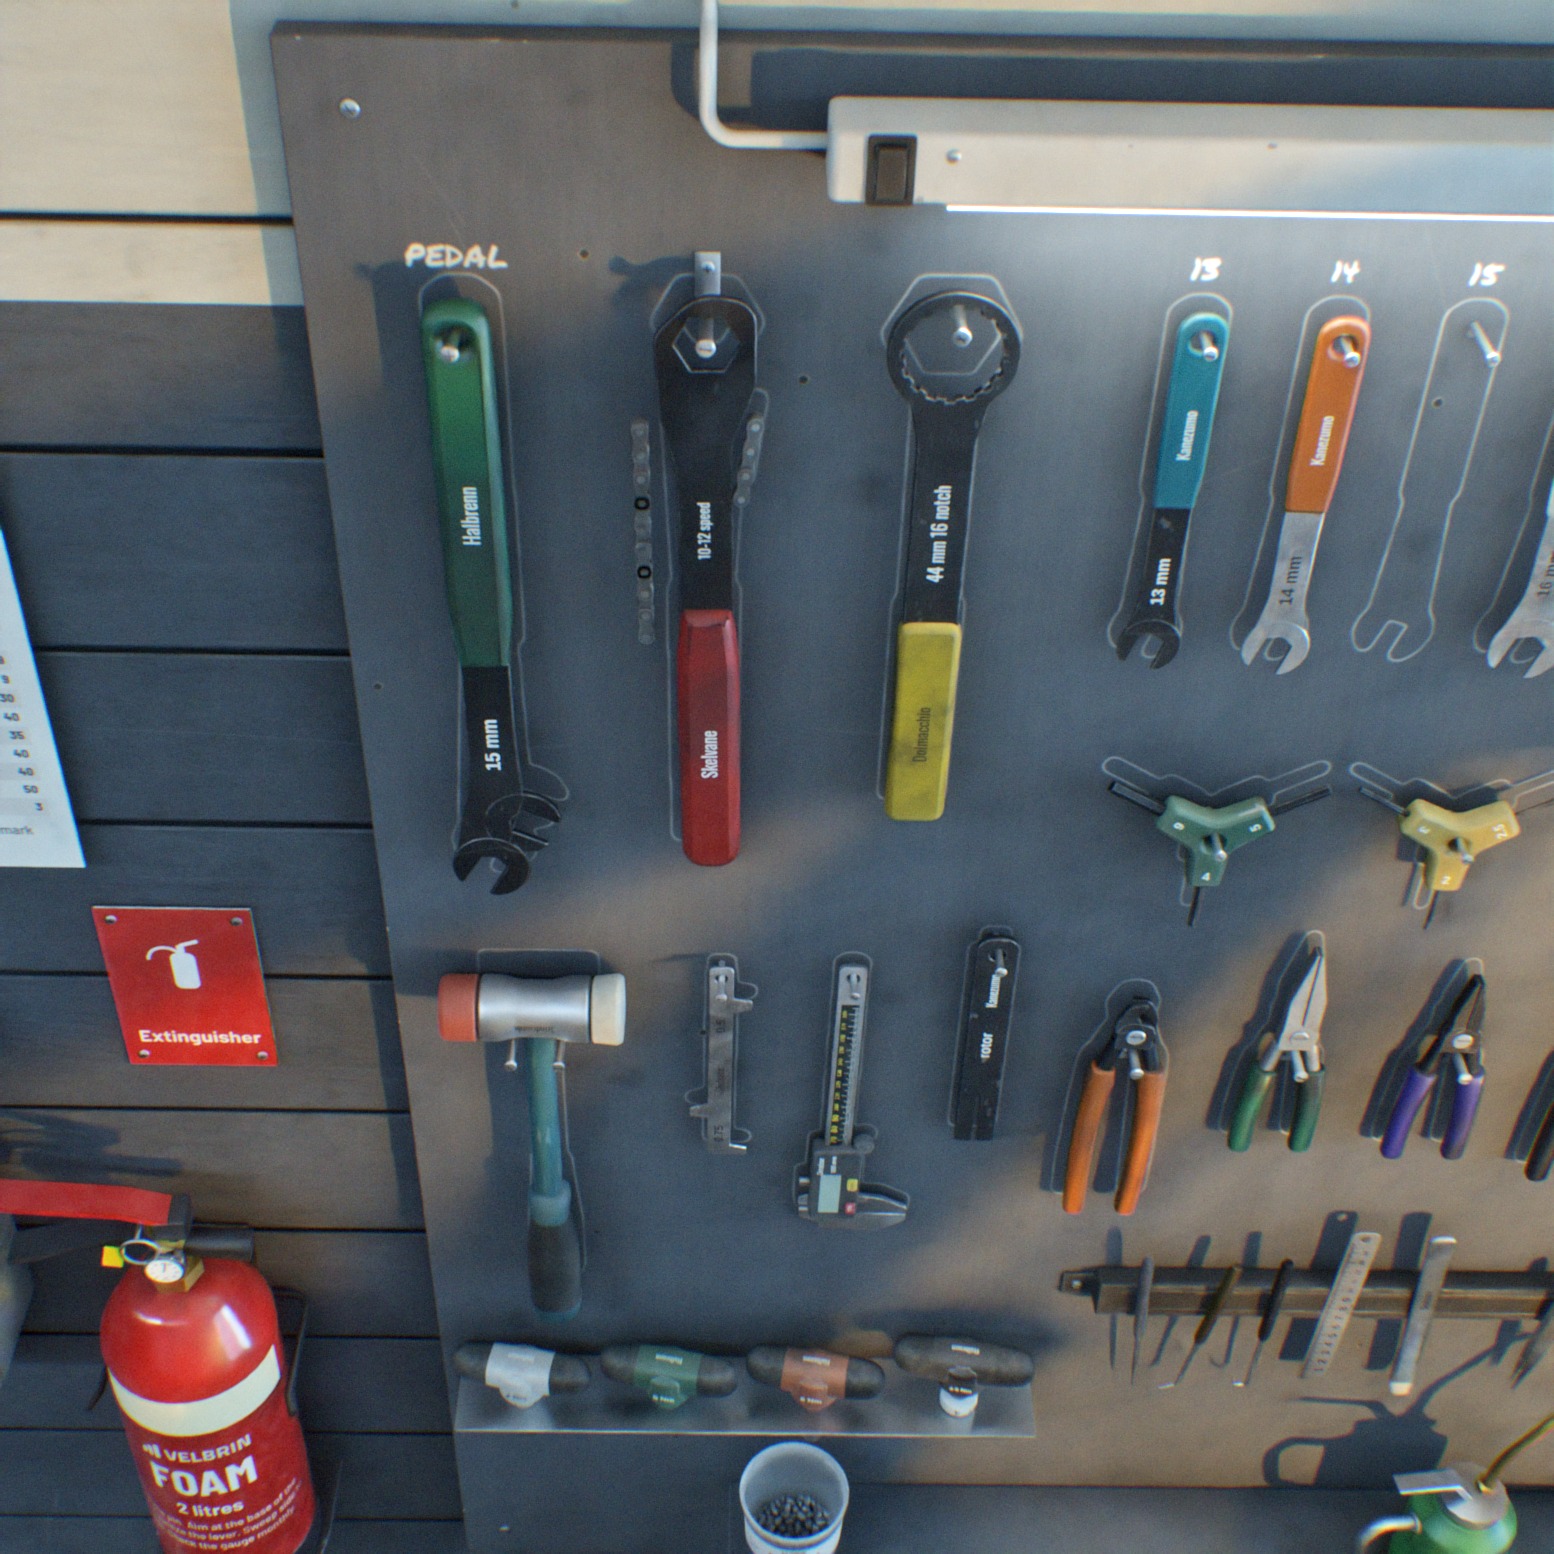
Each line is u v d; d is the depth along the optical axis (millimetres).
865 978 1184
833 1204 1305
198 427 988
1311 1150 1295
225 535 1026
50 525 1023
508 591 997
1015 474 981
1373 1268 1371
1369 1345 1426
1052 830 1125
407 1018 1219
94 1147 1324
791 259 911
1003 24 865
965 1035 1228
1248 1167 1305
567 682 1061
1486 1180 1313
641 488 960
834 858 1138
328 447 972
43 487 1009
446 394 924
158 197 914
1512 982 1199
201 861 1166
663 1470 1526
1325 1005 1186
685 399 932
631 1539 1587
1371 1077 1251
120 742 1111
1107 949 1182
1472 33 867
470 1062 1244
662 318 930
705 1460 1518
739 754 1063
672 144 878
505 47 851
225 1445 1339
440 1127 1282
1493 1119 1276
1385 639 1043
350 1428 1525
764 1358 1382
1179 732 1081
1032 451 973
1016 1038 1230
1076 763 1095
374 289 921
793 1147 1293
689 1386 1373
